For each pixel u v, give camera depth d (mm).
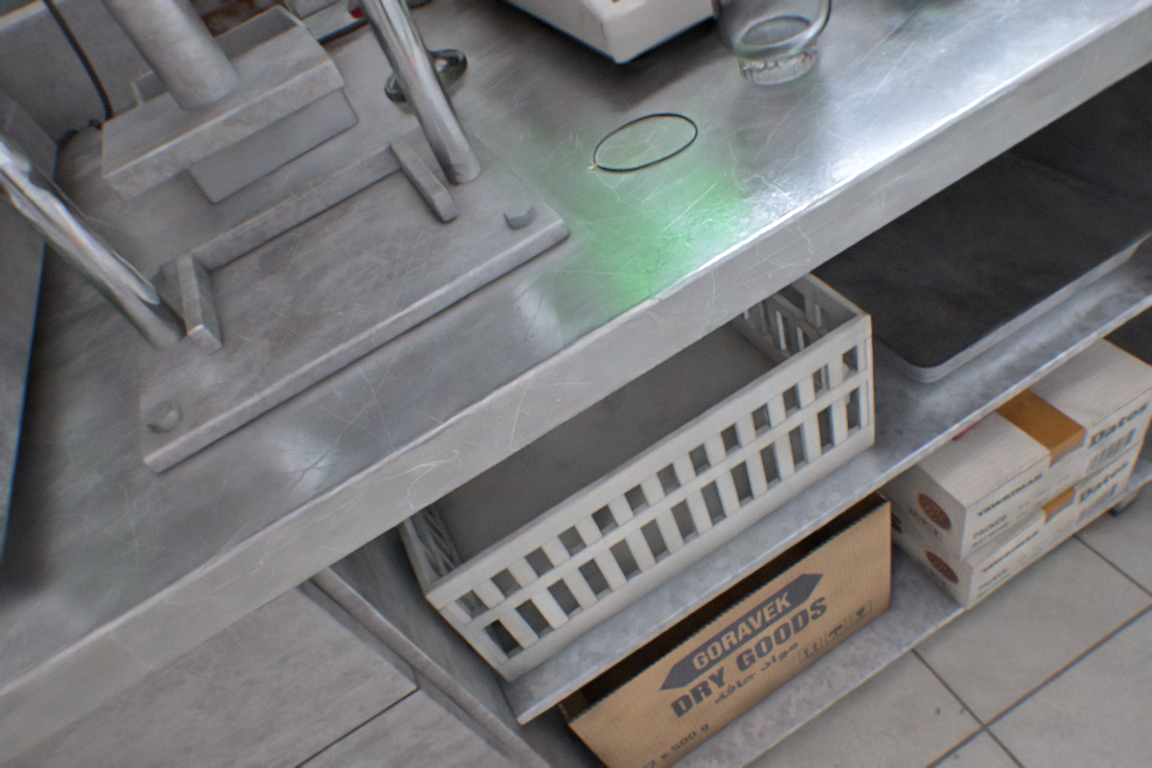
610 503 573
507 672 642
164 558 329
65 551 351
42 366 475
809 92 423
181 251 526
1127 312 720
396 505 347
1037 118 397
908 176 377
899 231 882
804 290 647
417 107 410
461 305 387
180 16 336
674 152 420
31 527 371
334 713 450
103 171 340
